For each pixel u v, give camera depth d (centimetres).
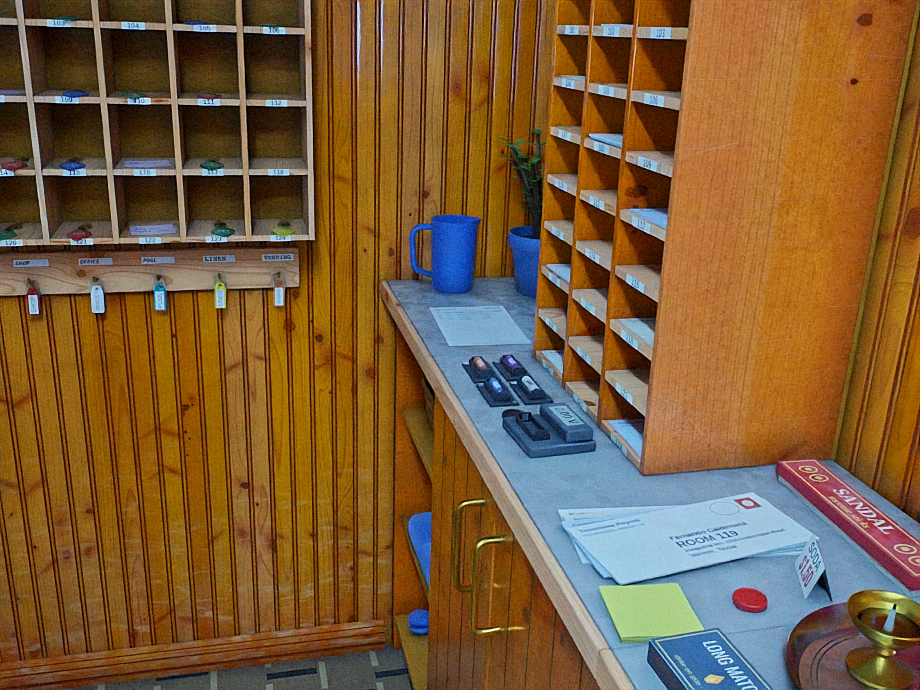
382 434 199.3
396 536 206.1
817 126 98.6
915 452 101.1
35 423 181.0
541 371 140.6
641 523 96.4
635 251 113.7
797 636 77.8
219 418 189.4
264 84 169.3
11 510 185.5
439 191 184.5
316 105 173.4
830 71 96.8
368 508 204.6
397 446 198.7
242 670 207.6
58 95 150.9
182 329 181.5
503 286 186.1
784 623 82.3
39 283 170.4
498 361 142.9
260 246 179.7
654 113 108.3
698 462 109.6
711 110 95.1
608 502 102.2
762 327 105.4
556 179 132.7
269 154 173.6
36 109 150.2
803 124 98.1
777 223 101.4
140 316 178.7
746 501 101.7
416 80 176.2
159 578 198.3
